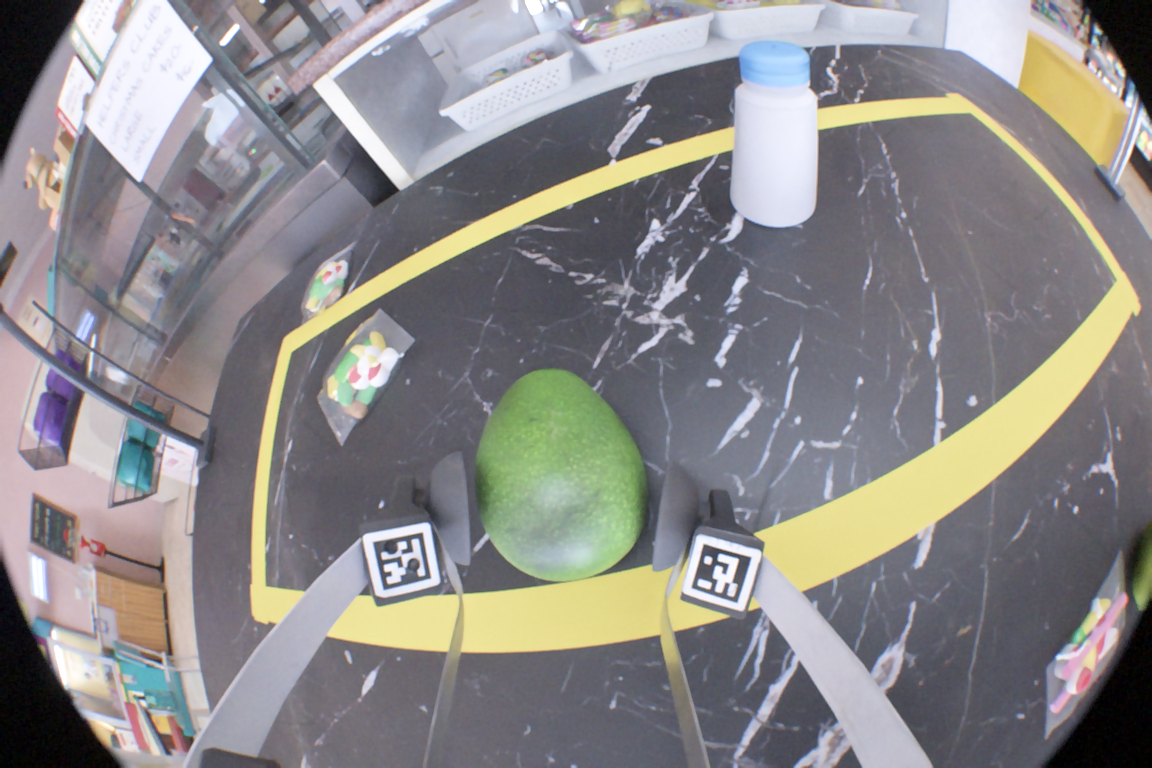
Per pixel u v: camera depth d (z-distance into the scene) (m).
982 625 0.069
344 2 1.247
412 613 0.169
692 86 0.323
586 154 0.310
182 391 0.746
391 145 0.502
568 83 0.511
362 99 0.431
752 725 0.096
